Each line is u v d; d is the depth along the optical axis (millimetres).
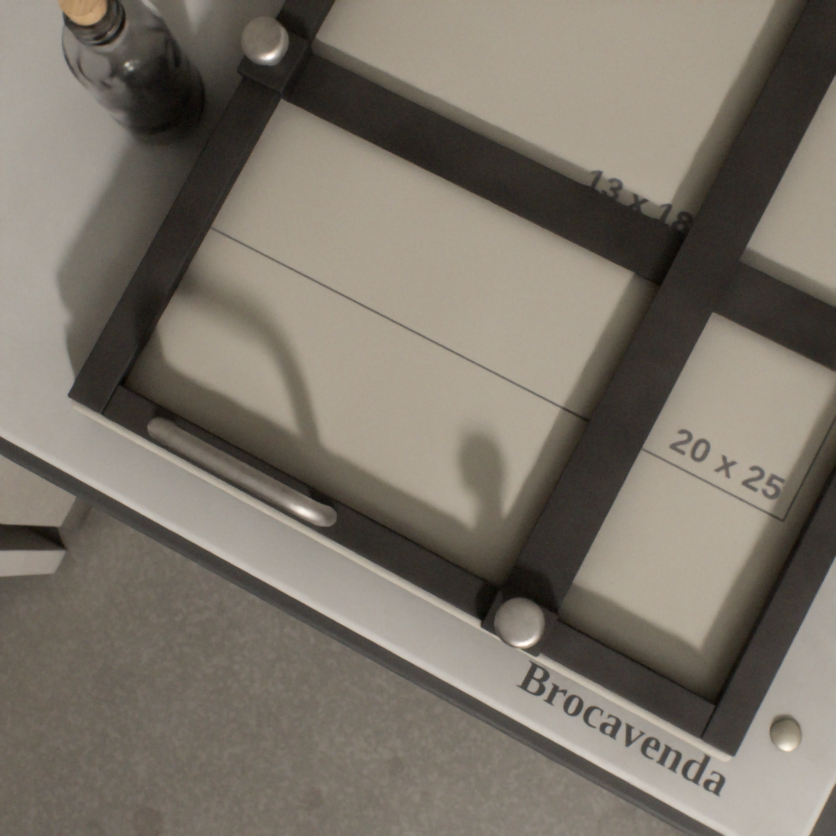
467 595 454
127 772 1344
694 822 488
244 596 1355
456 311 478
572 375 471
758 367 466
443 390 474
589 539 455
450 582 455
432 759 1319
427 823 1312
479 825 1307
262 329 483
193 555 516
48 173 514
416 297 479
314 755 1330
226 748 1338
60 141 516
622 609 459
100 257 508
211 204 480
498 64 488
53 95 518
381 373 477
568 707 472
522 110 485
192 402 482
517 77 486
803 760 463
